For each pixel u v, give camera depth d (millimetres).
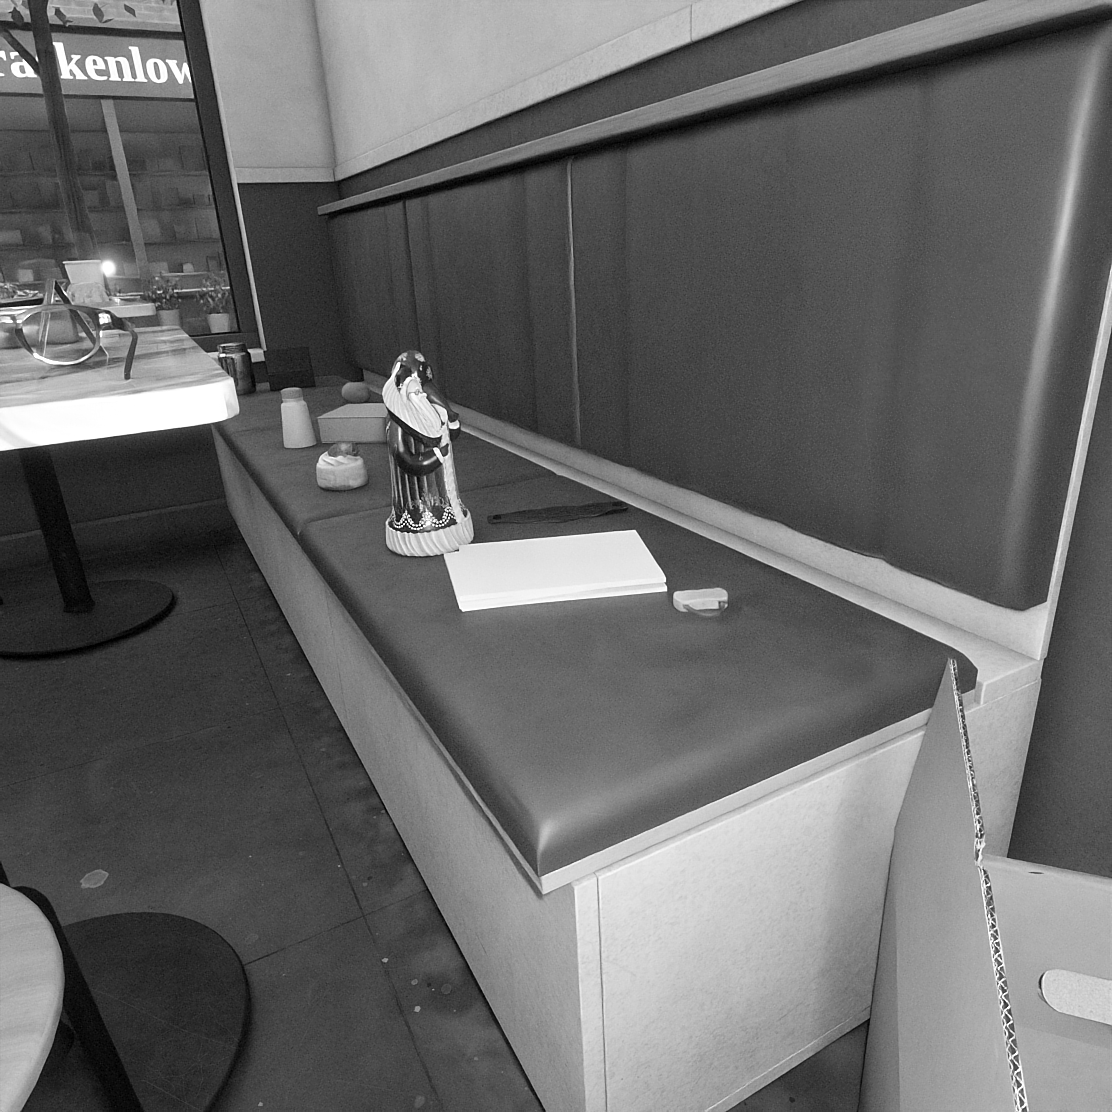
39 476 1814
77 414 424
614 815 524
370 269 2069
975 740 708
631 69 1093
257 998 929
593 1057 584
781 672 652
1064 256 581
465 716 619
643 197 991
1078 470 656
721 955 620
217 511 2573
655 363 1041
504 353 1449
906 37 629
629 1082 613
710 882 586
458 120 1585
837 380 779
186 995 908
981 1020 339
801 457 845
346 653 1115
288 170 2380
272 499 1287
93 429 430
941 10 699
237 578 2182
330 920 1033
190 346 681
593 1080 592
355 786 1294
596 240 1106
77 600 1929
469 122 1544
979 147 612
